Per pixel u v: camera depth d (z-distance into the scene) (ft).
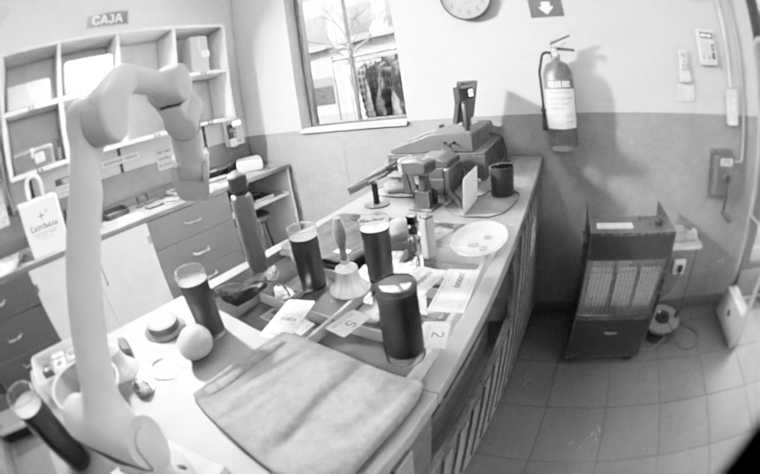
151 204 5.633
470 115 4.787
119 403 0.623
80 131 0.903
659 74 3.416
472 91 4.387
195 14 7.146
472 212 3.243
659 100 3.525
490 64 5.082
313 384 1.303
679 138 3.406
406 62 5.885
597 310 3.590
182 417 1.084
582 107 4.390
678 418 1.595
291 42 7.297
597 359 3.658
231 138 8.051
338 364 1.425
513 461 2.501
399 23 5.746
